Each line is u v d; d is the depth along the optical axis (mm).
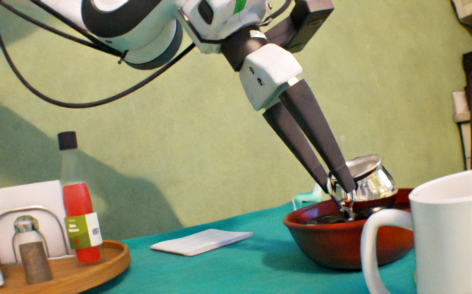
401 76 1323
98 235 477
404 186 1264
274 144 1079
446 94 1435
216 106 1026
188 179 974
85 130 888
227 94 1042
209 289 388
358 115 1212
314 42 1178
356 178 365
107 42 386
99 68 917
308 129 341
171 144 967
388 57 1307
